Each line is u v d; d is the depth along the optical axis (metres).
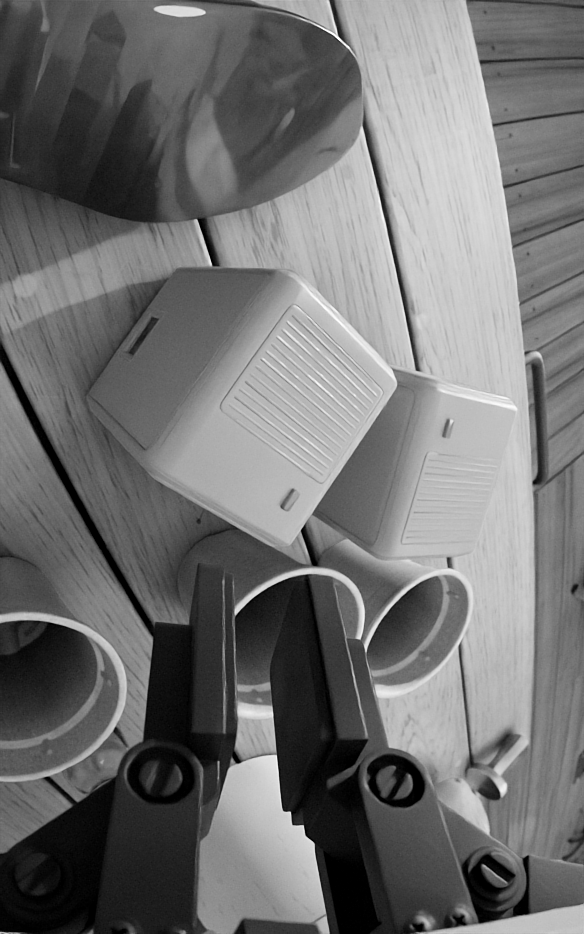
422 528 0.263
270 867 0.353
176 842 0.064
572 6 1.094
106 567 0.311
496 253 0.387
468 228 0.365
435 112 0.319
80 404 0.272
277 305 0.186
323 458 0.217
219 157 0.219
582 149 1.253
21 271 0.235
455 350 0.397
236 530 0.345
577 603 2.063
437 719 0.569
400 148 0.316
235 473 0.199
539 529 1.693
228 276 0.214
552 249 1.306
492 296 0.399
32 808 0.335
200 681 0.084
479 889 0.069
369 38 0.278
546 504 1.666
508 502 0.496
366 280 0.337
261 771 0.423
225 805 0.396
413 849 0.069
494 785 0.625
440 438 0.249
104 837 0.066
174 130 0.192
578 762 2.971
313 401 0.206
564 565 1.879
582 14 1.101
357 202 0.314
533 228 1.245
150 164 0.200
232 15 0.159
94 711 0.251
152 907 0.056
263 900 0.335
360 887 0.082
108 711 0.246
